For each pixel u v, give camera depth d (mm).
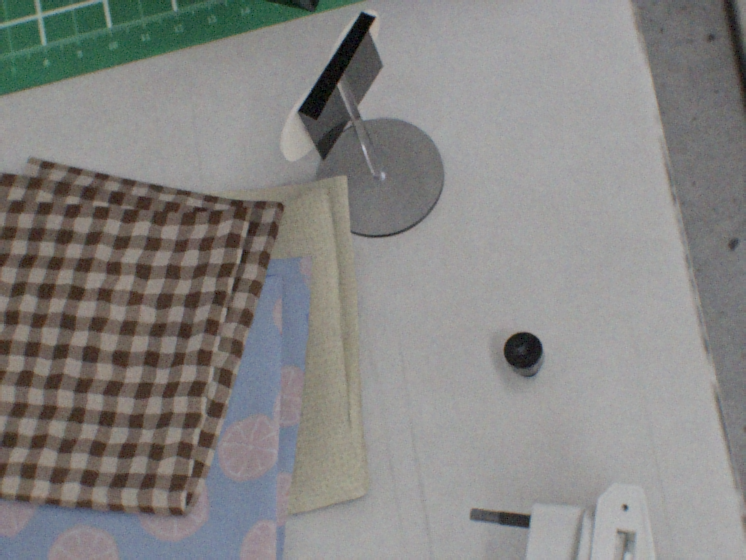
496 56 683
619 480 619
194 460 632
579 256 650
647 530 545
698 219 1469
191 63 703
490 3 691
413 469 632
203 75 700
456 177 668
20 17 719
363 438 635
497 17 689
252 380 643
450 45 688
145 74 705
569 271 648
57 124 703
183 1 710
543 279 649
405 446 635
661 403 626
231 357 641
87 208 680
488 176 666
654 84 1517
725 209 1469
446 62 685
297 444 635
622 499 550
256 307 651
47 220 681
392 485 631
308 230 658
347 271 656
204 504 629
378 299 656
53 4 719
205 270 654
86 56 708
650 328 636
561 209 657
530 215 658
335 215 662
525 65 680
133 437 637
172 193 680
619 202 654
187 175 686
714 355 1428
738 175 1477
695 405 624
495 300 649
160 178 688
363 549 625
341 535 628
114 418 643
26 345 660
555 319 643
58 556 632
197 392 634
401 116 681
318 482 626
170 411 636
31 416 649
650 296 640
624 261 646
